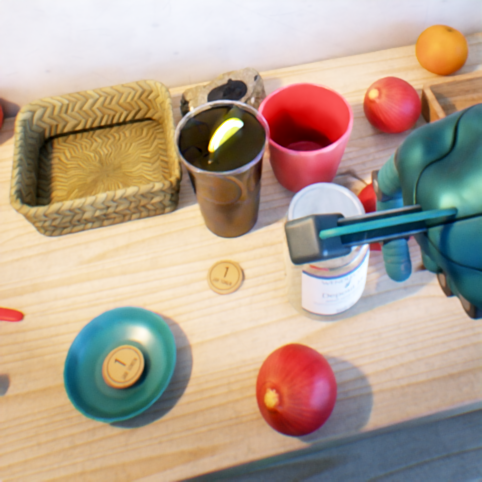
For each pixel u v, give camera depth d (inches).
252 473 33.97
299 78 36.44
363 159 32.04
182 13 33.44
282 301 26.74
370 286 27.09
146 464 22.51
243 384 24.37
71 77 34.49
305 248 10.53
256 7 34.25
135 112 33.44
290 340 25.53
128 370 24.26
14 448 23.03
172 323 26.21
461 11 37.71
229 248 28.64
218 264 27.86
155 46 34.41
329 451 34.60
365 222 10.28
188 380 24.54
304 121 31.97
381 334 25.58
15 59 32.97
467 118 11.78
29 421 23.67
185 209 30.23
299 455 23.24
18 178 28.86
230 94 33.03
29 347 25.69
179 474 22.25
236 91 33.03
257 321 26.15
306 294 24.91
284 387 21.53
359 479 33.60
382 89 31.59
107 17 32.59
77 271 28.07
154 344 25.24
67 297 27.20
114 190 27.85
